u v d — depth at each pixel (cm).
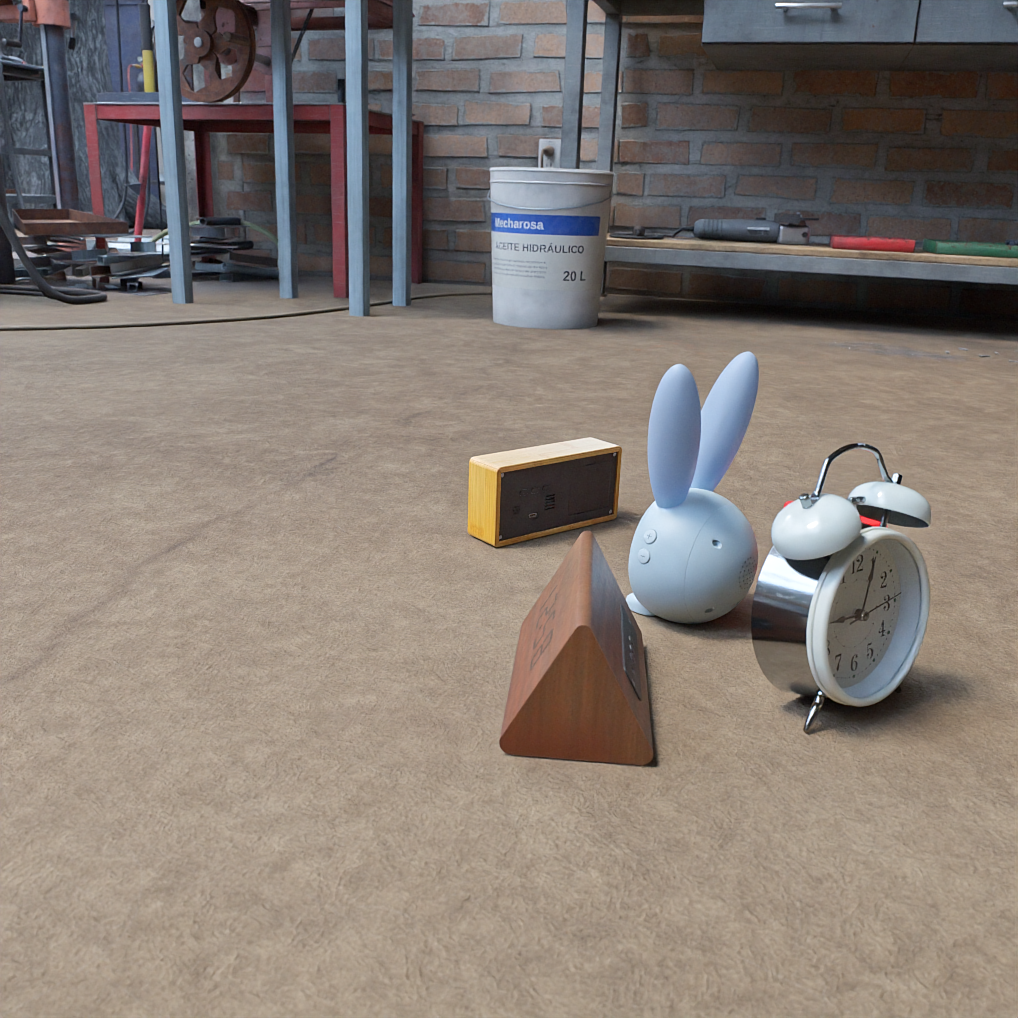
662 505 67.6
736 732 55.7
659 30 291.0
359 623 68.1
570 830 46.5
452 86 313.4
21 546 80.1
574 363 180.2
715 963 38.5
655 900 42.0
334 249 274.9
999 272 231.4
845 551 53.9
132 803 47.2
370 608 70.6
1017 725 57.4
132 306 243.0
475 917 40.6
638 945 39.3
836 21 225.9
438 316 243.4
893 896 42.6
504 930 39.9
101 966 37.2
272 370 162.5
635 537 68.2
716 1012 36.1
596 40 296.7
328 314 239.8
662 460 64.7
